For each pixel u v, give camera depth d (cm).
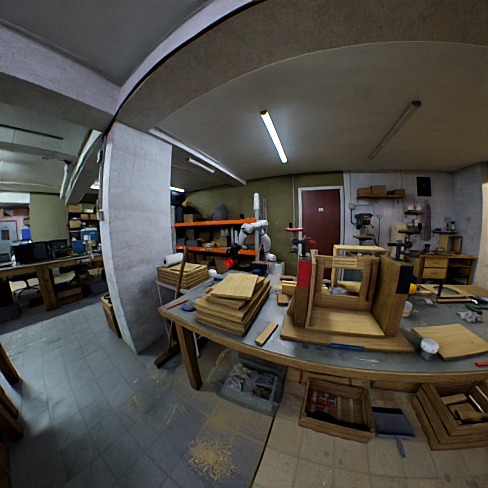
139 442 41.2
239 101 99.7
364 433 37.1
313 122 121.4
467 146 74.1
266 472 33.3
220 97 94.2
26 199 212.8
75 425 35.7
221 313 57.9
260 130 142.9
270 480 29.5
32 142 93.5
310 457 37.4
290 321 61.1
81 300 188.3
